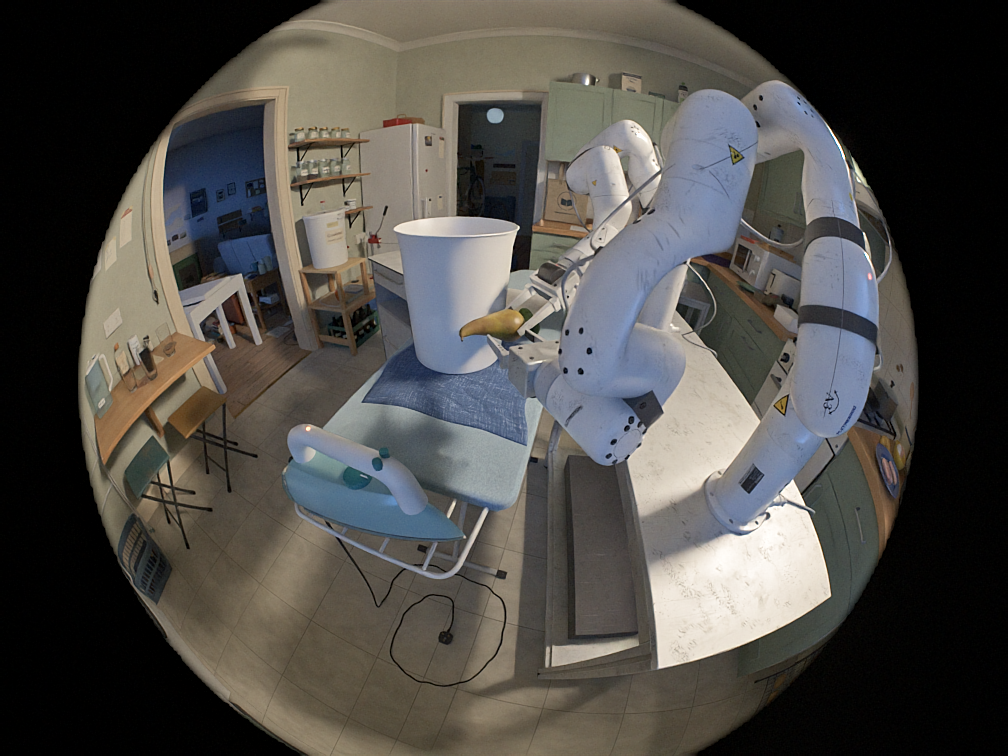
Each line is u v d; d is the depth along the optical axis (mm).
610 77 1700
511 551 1187
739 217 193
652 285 201
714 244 197
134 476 673
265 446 1506
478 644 871
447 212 2857
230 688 398
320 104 1479
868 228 486
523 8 1123
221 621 682
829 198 144
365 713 584
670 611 273
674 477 438
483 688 733
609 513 1075
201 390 1185
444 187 2636
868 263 108
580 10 1032
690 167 185
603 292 224
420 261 516
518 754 502
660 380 263
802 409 206
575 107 1771
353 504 364
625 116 1705
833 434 178
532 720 628
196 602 687
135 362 830
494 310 610
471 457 494
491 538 1233
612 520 1051
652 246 202
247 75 716
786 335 984
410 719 601
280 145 1358
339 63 1363
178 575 741
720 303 1739
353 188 2245
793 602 229
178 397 1190
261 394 1863
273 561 1001
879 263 528
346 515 373
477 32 1603
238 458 1404
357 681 688
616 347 222
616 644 754
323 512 382
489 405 597
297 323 2200
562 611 865
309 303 2115
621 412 284
